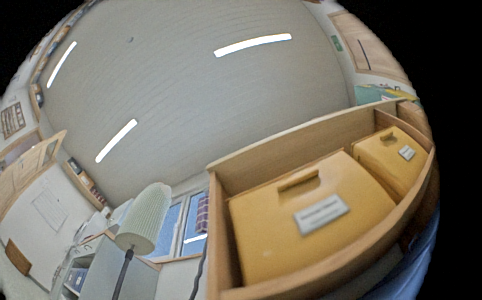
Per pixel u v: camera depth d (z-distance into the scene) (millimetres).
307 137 407
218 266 231
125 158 2106
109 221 1925
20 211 698
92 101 1425
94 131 1753
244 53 1169
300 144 427
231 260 302
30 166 826
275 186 331
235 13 717
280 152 452
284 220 257
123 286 716
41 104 941
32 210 968
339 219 185
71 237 1632
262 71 1312
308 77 1233
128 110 1629
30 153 675
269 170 497
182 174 2310
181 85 1476
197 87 1501
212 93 1552
